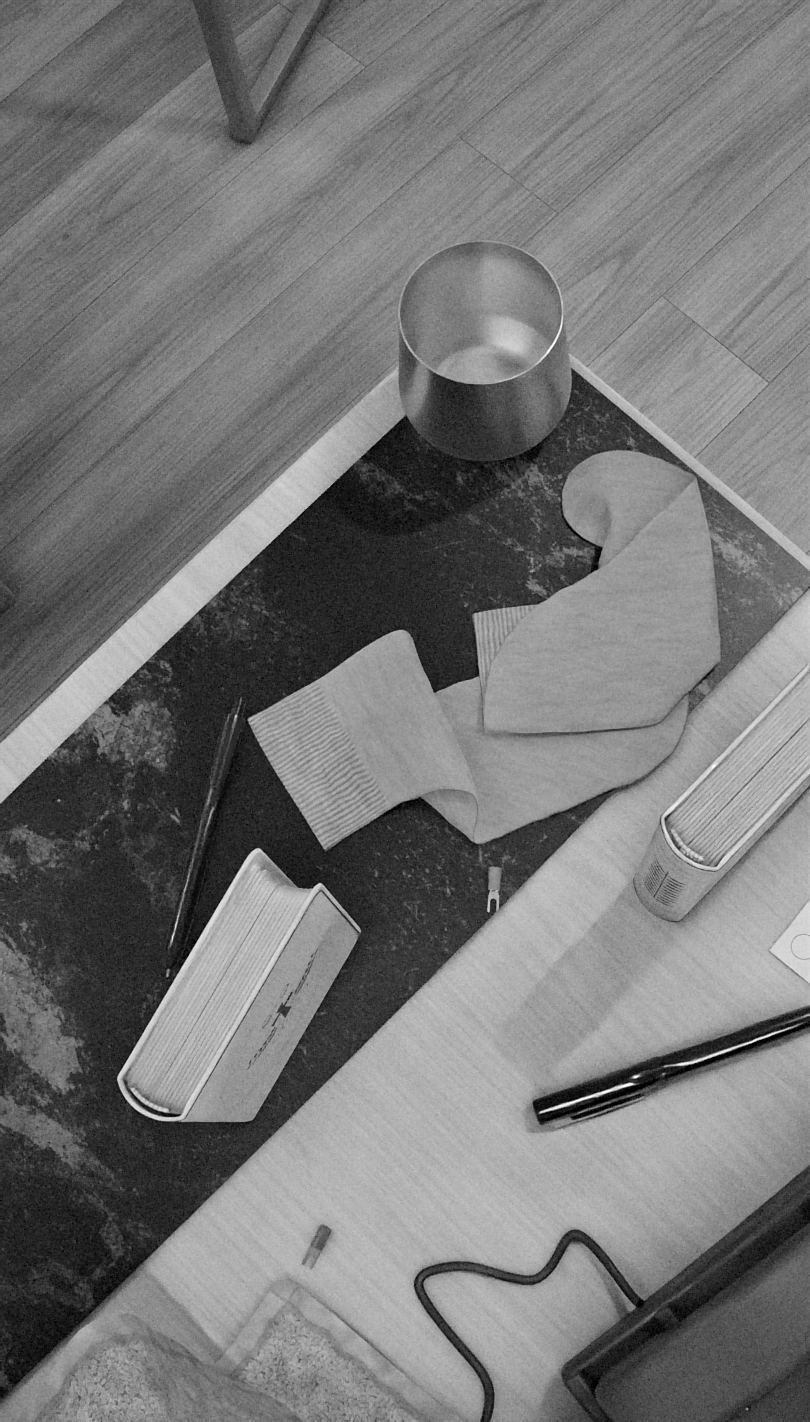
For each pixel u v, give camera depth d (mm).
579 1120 716
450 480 806
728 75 1743
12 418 1689
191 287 1715
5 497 1664
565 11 1783
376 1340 700
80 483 1661
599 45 1766
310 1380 693
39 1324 708
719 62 1749
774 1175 707
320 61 1787
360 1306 705
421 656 782
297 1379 694
